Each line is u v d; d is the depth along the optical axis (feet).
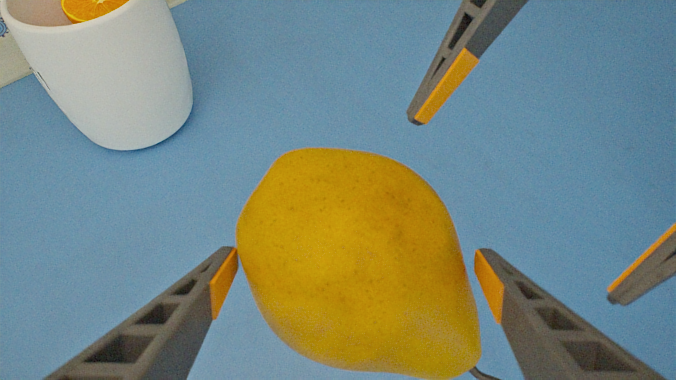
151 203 1.653
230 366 1.317
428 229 0.435
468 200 1.597
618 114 1.788
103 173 1.742
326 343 0.420
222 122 1.864
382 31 2.148
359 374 1.287
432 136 1.769
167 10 1.584
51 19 1.671
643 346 1.295
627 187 1.596
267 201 0.442
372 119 1.835
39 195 1.697
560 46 2.028
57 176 1.744
